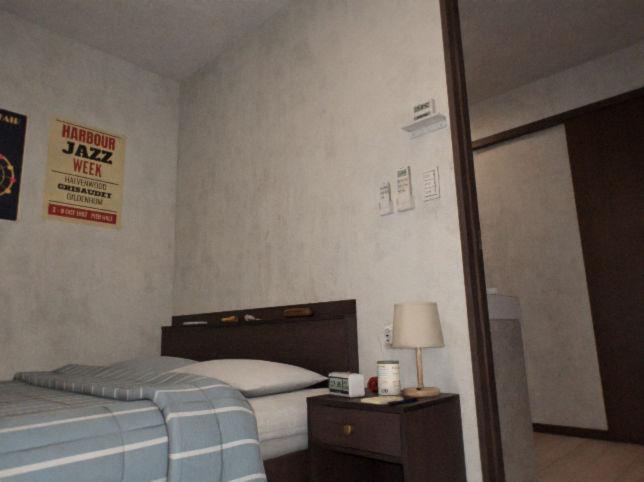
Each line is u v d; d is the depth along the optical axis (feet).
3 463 3.046
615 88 9.677
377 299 5.965
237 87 8.841
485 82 10.842
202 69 9.858
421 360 4.968
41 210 8.004
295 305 6.886
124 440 3.621
